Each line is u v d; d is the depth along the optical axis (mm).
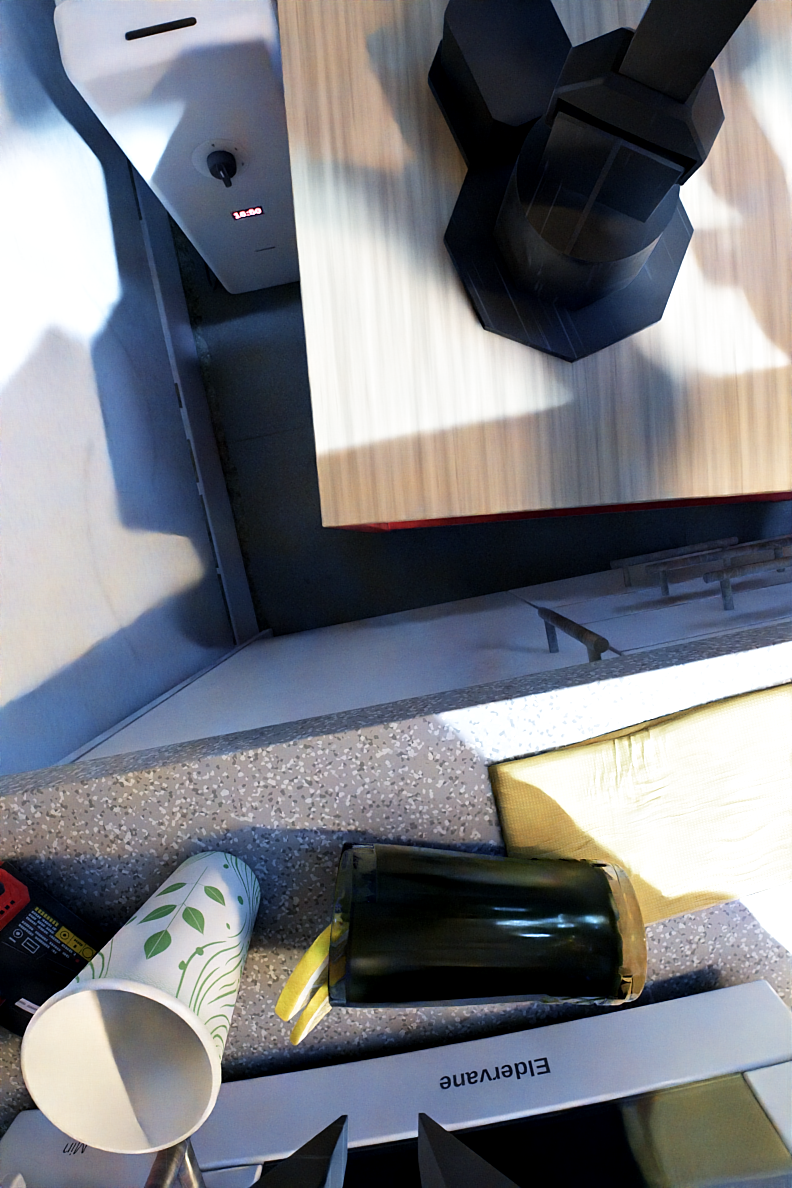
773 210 460
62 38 520
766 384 474
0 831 303
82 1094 212
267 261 962
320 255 460
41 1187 256
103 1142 202
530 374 471
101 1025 236
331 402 471
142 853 305
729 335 470
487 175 447
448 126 450
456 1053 294
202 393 1121
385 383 470
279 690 597
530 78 398
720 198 459
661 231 383
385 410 472
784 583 626
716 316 468
